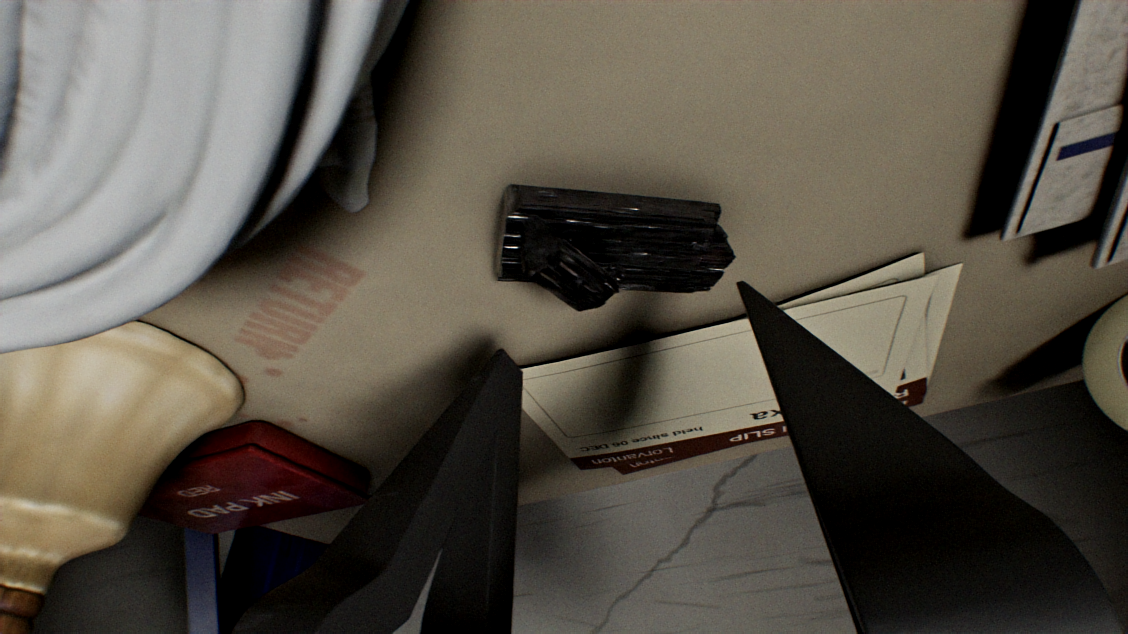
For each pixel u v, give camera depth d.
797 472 0.349
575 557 0.385
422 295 0.158
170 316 0.159
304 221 0.132
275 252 0.140
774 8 0.097
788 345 0.087
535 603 0.380
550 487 0.300
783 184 0.131
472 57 0.102
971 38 0.103
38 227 0.057
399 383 0.199
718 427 0.236
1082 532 0.270
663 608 0.342
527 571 0.396
